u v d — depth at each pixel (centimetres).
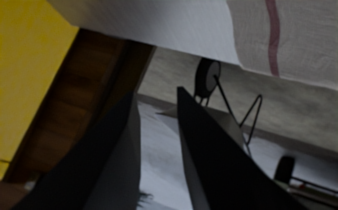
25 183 231.4
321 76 51.4
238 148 6.5
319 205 431.3
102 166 6.4
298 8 39.7
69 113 239.9
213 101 397.3
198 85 266.2
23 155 238.7
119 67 257.4
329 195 420.9
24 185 231.1
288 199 5.2
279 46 48.3
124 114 8.1
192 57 307.1
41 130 241.6
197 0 46.0
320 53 46.4
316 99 291.1
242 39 50.5
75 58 253.5
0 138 148.0
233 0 42.8
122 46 253.7
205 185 5.7
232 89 341.4
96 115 248.0
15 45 132.2
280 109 342.4
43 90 168.5
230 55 57.0
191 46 59.4
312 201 434.8
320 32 42.2
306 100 300.3
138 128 9.3
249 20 45.4
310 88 276.7
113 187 6.9
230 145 6.6
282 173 479.4
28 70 148.2
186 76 356.1
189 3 47.4
